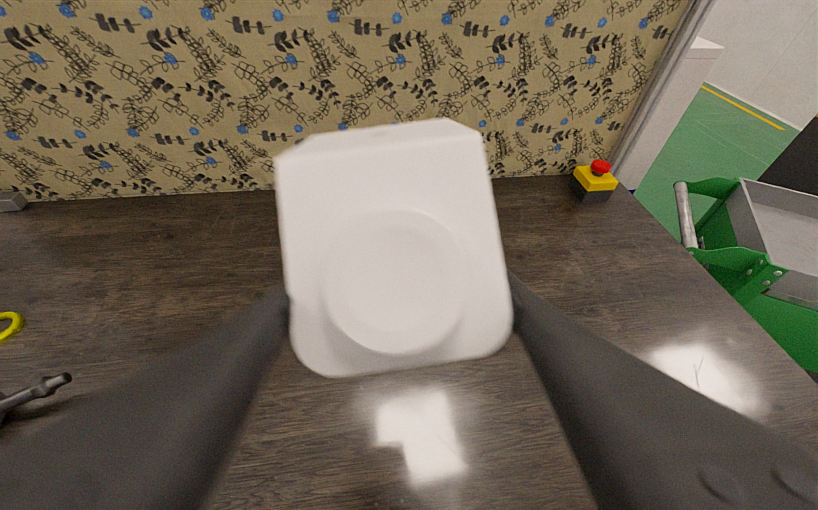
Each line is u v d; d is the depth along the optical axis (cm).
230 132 66.9
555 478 41.9
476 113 72.5
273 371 49.0
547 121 76.6
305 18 56.0
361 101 66.8
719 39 355.9
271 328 8.7
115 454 5.1
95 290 56.6
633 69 71.3
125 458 5.1
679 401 6.2
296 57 59.7
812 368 80.8
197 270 60.5
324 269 9.5
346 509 38.7
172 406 6.0
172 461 5.3
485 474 41.8
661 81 71.0
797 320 75.1
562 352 7.6
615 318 58.5
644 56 69.8
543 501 40.2
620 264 67.3
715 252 75.7
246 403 7.2
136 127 63.5
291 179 10.4
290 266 10.1
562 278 64.0
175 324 53.2
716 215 96.1
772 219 89.4
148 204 71.6
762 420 48.1
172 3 52.0
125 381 6.6
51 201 70.6
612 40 66.5
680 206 88.8
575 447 6.6
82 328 51.9
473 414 46.5
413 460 42.4
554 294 61.3
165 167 69.7
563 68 68.8
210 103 62.7
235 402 6.8
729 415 5.9
